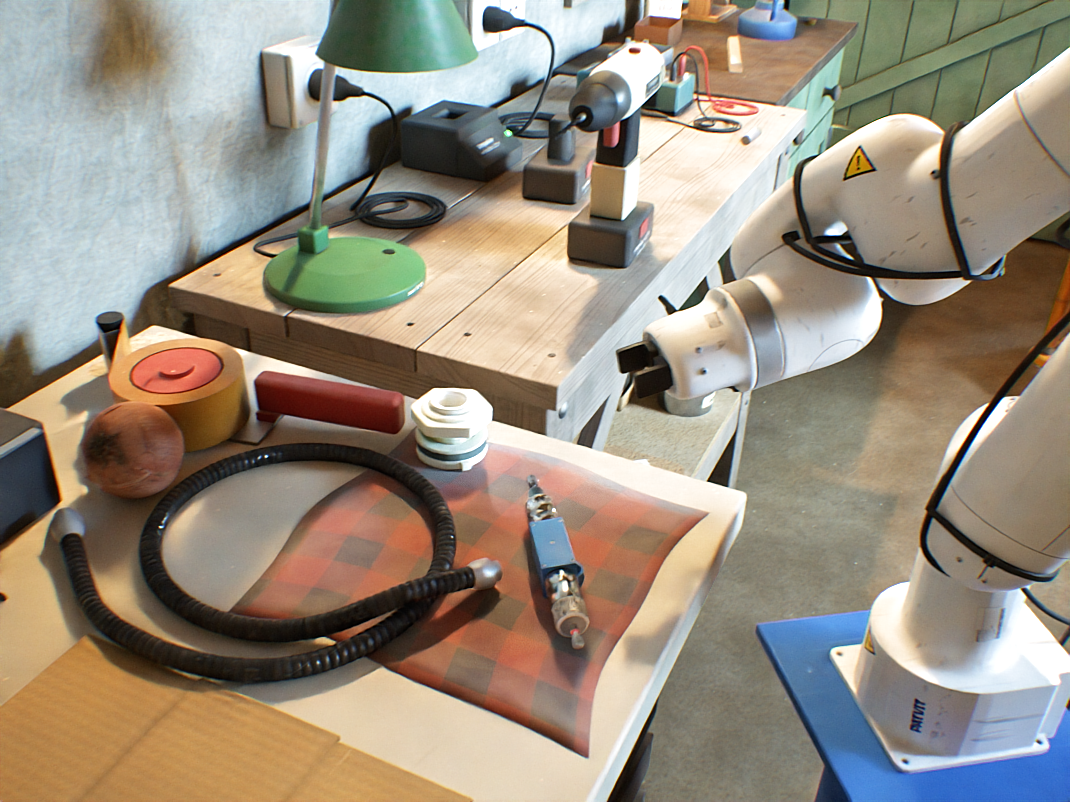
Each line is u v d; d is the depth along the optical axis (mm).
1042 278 3114
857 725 830
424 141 1383
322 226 1107
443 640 688
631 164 1134
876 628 818
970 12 3123
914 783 784
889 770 794
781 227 724
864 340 728
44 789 574
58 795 571
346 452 848
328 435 893
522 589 733
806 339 709
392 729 625
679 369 703
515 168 1431
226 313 1073
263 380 879
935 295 672
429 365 988
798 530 2052
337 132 1343
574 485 839
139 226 1069
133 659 658
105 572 737
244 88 1162
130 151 1033
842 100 3390
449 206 1304
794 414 2421
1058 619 751
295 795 575
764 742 1604
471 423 836
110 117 1000
